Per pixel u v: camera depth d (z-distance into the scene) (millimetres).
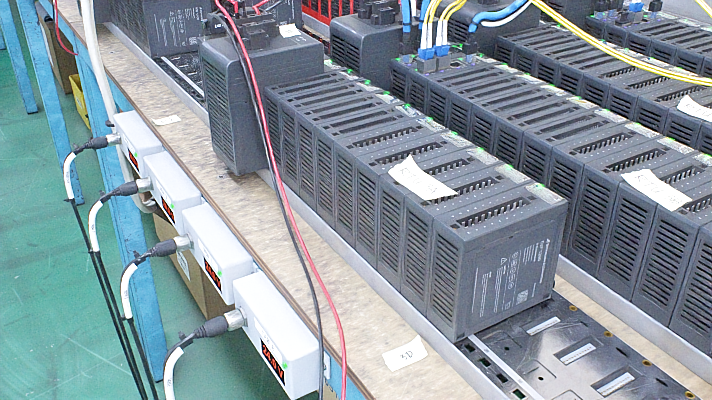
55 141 2019
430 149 544
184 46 956
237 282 581
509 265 465
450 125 643
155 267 1883
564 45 735
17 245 1969
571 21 818
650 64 689
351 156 525
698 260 450
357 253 561
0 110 2751
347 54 704
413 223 474
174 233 1764
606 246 516
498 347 471
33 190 2227
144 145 794
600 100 698
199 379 1536
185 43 955
